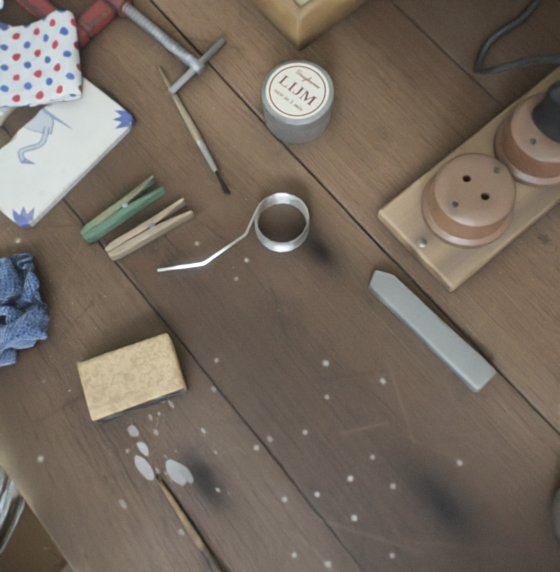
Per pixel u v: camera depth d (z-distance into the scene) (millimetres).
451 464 562
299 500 557
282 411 578
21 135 650
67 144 646
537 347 588
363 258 615
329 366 588
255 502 558
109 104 657
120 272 617
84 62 680
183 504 559
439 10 686
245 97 665
